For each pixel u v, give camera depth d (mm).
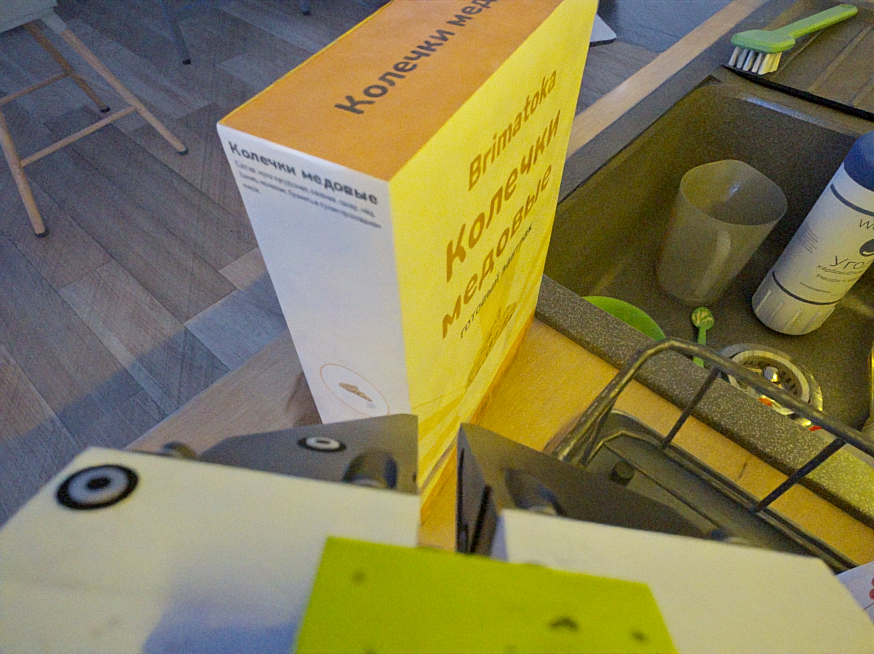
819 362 627
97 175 2055
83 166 2092
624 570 64
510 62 173
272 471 75
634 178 623
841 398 597
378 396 226
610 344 401
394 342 187
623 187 611
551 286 438
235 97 2396
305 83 166
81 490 61
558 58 218
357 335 197
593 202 564
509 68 175
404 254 156
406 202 145
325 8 2966
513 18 191
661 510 87
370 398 231
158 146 2168
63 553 54
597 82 2425
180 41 2511
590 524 70
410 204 148
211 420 377
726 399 371
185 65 2586
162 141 2190
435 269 183
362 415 249
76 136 1835
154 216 1901
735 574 66
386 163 139
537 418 374
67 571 52
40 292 1684
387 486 79
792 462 342
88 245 1814
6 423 1400
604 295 693
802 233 572
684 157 701
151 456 69
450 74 167
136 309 1634
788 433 354
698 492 335
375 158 140
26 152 2155
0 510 1258
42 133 2239
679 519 84
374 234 150
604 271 708
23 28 2862
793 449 347
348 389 236
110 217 1901
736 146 670
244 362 408
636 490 337
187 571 54
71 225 1878
